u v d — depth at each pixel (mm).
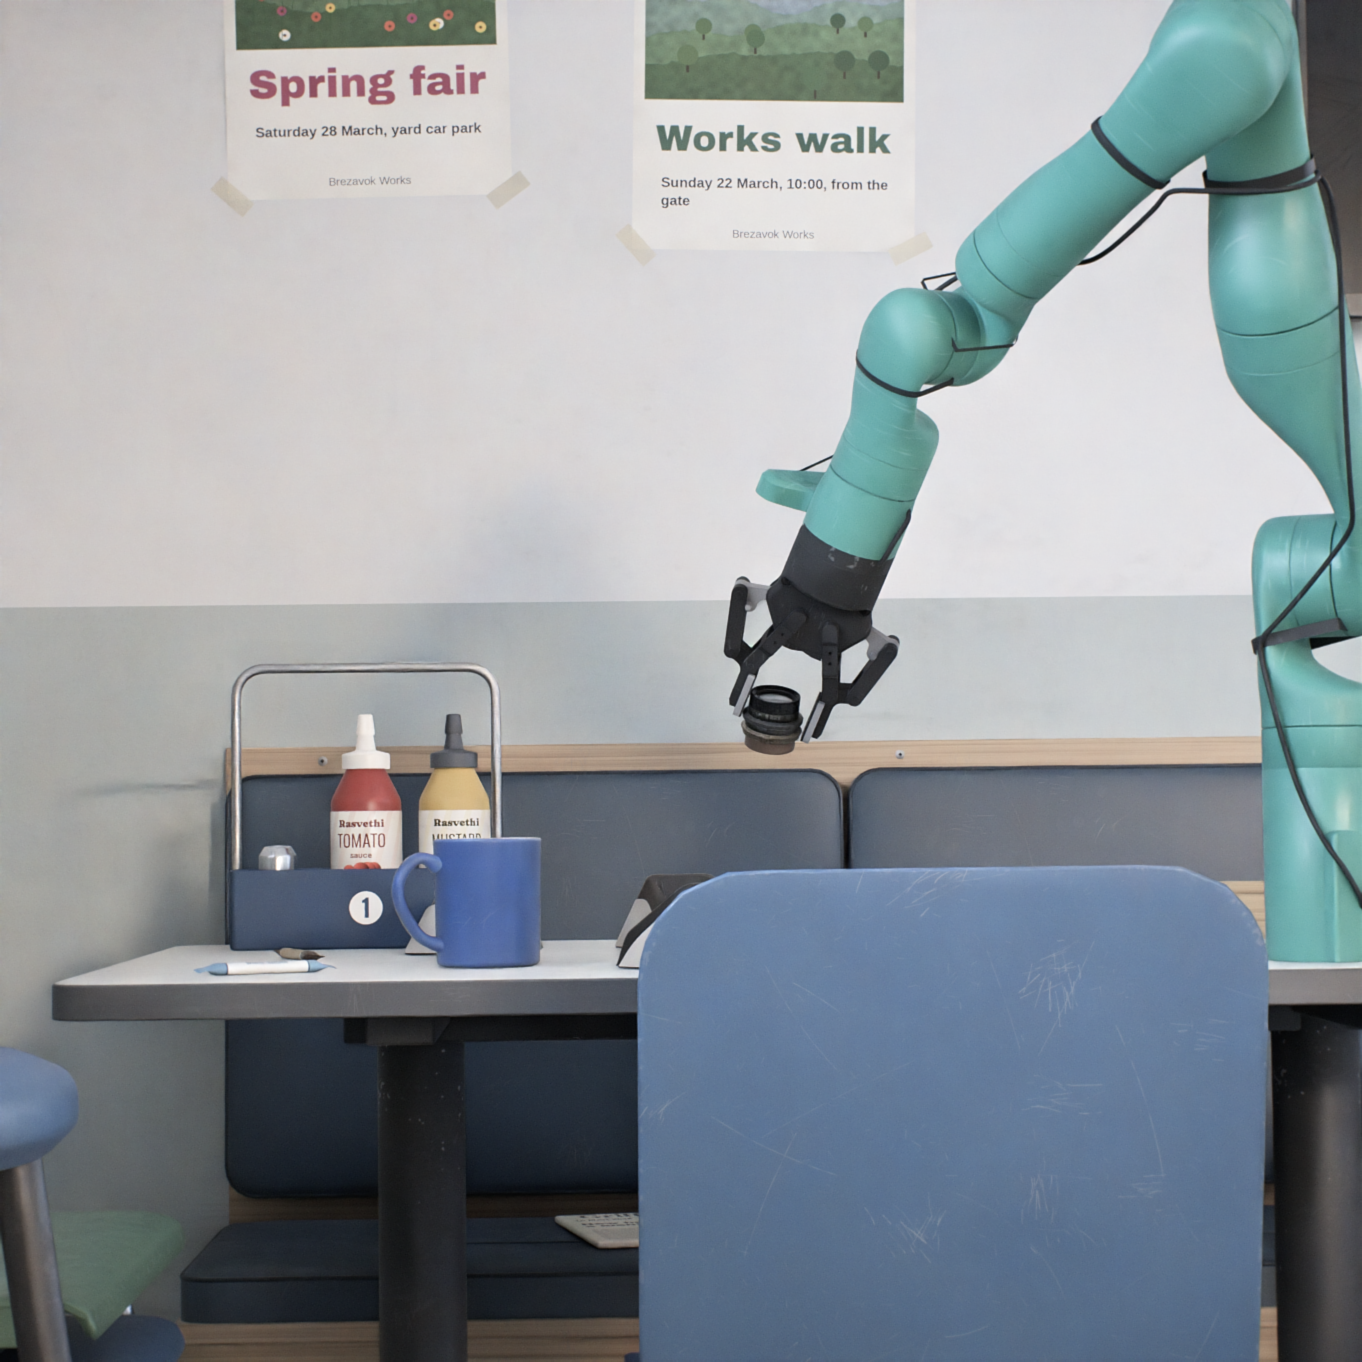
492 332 3351
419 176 3355
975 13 3379
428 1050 2527
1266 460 3366
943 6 3378
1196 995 2002
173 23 3357
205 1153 3306
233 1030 3250
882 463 2351
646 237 3359
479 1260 2883
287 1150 3232
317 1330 2846
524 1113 3242
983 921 1989
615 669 3339
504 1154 3238
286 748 3315
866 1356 2031
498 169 3358
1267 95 2109
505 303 3353
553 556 3342
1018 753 3333
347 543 3338
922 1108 2003
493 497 3343
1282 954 2328
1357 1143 2555
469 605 3338
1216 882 1994
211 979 2255
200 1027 3312
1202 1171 2020
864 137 3368
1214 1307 2035
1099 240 2236
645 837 3277
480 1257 2896
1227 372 2269
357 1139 3234
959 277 2281
